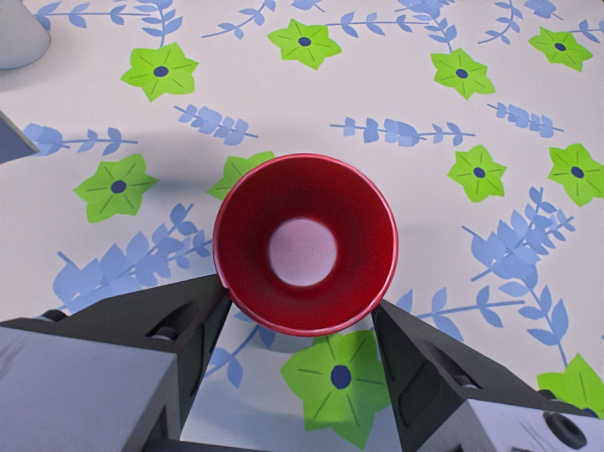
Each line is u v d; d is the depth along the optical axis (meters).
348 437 0.126
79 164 0.161
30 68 0.183
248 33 0.213
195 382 0.071
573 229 0.176
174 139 0.173
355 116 0.193
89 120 0.173
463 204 0.176
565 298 0.159
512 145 0.197
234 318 0.139
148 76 0.189
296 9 0.228
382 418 0.129
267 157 0.175
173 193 0.160
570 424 0.051
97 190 0.157
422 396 0.069
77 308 0.134
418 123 0.196
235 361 0.132
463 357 0.075
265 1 0.229
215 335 0.085
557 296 0.159
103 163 0.163
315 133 0.185
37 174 0.157
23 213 0.148
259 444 0.122
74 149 0.165
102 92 0.181
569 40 0.247
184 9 0.216
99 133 0.170
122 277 0.141
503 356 0.144
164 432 0.053
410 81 0.211
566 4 0.267
